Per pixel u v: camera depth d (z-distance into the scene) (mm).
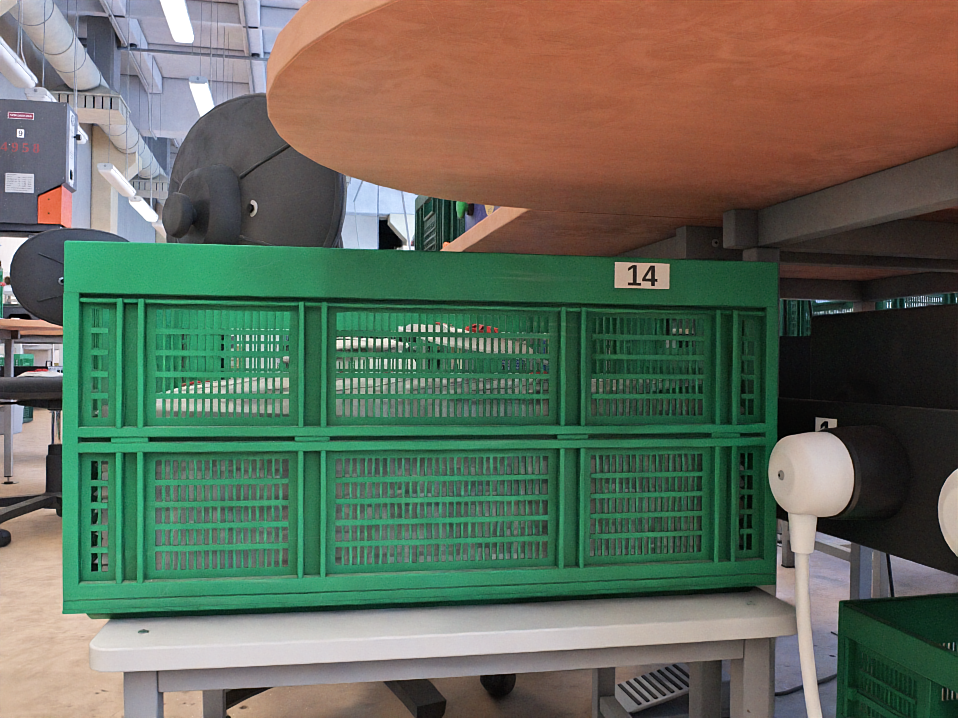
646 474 717
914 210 663
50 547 2356
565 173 720
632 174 721
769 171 703
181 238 1114
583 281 699
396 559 682
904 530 635
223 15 9504
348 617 663
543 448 695
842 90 491
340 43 427
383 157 668
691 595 732
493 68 463
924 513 615
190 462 665
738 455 735
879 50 427
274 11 9635
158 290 639
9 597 1851
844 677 835
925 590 1968
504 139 611
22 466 4128
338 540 685
